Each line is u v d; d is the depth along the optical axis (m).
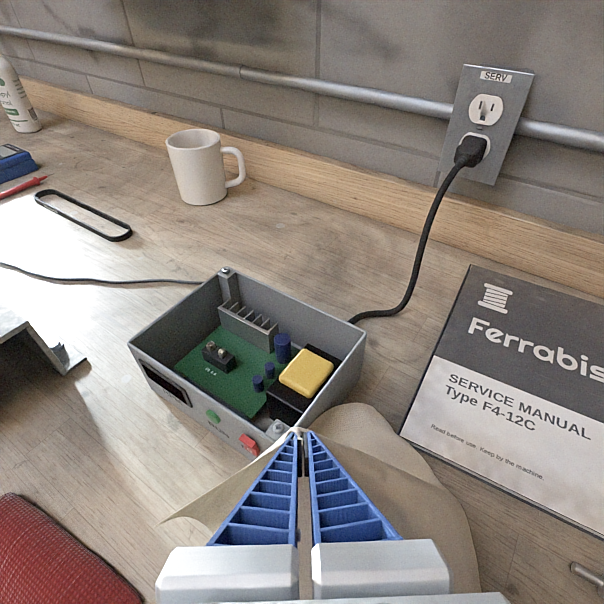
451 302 0.461
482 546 0.278
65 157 0.760
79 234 0.565
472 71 0.381
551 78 0.386
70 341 0.418
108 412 0.356
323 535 0.095
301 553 0.220
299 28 0.500
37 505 0.297
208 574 0.074
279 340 0.354
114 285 0.483
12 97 0.799
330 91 0.507
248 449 0.289
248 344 0.389
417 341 0.417
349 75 0.501
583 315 0.432
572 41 0.361
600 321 0.425
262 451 0.286
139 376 0.385
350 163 0.582
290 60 0.534
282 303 0.377
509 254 0.500
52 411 0.356
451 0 0.394
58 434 0.340
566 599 0.255
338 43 0.484
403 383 0.379
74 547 0.269
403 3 0.419
